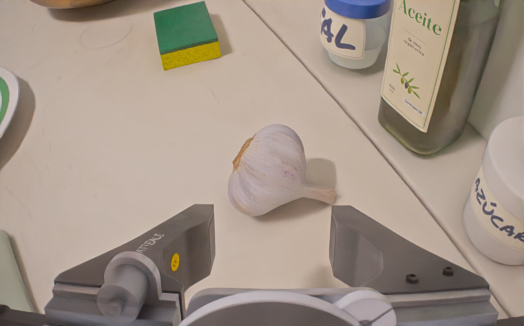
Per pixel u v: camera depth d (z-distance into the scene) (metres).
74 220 0.316
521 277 0.266
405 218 0.305
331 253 0.194
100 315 0.114
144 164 0.348
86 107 0.396
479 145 0.344
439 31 0.252
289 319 0.087
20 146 0.369
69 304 0.118
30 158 0.359
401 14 0.275
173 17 0.443
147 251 0.151
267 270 0.285
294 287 0.277
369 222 0.179
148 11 0.501
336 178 0.330
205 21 0.434
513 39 0.279
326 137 0.357
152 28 0.475
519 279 0.266
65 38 0.480
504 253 0.263
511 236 0.248
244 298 0.095
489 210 0.255
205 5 0.455
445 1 0.236
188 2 0.508
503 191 0.233
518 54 0.281
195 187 0.331
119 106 0.394
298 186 0.287
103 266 0.137
